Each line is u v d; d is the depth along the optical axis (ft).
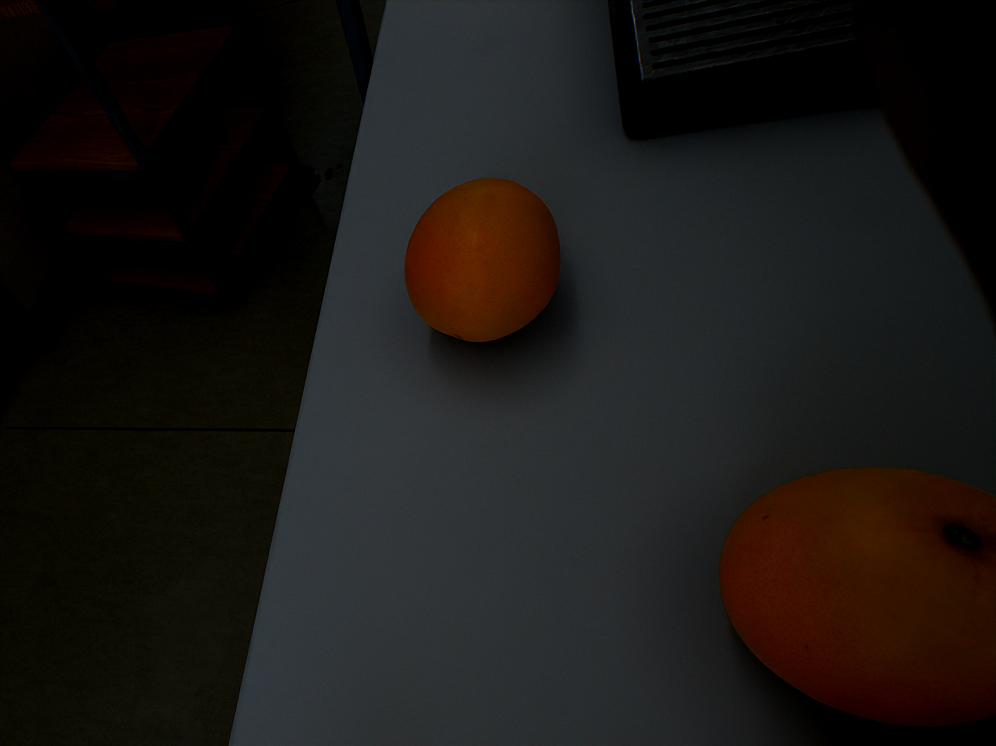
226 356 5.264
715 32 0.994
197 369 5.299
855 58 0.894
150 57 5.278
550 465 0.818
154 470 4.868
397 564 0.817
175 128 5.948
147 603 4.261
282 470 4.463
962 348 0.725
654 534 0.732
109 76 5.358
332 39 7.504
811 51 0.916
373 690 0.745
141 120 4.722
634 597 0.704
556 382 0.878
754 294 0.847
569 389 0.866
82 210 5.725
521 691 0.693
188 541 4.414
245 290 5.627
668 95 0.990
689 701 0.638
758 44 0.954
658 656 0.667
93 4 6.708
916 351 0.740
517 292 0.811
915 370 0.730
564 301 0.945
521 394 0.887
